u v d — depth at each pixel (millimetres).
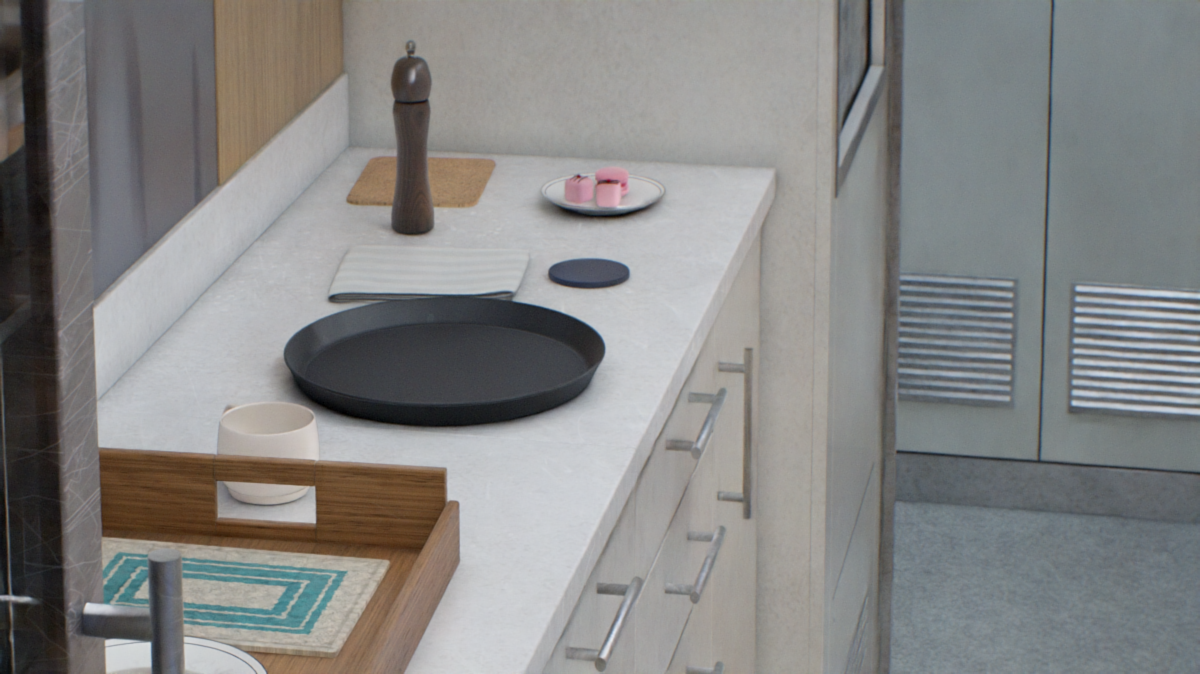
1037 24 6066
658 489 3578
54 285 1611
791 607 4437
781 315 4346
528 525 3111
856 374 4724
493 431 3361
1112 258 6130
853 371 4680
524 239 4010
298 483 3031
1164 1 5993
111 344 3511
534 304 3762
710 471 3960
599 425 3370
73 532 1651
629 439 3328
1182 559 6037
